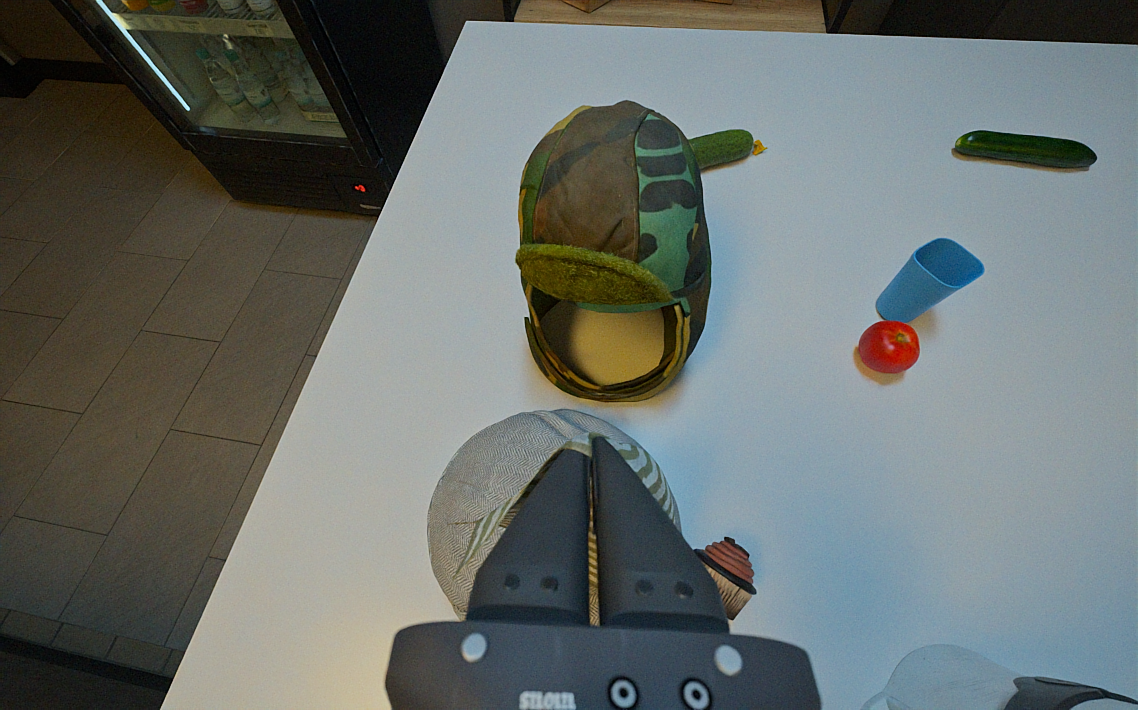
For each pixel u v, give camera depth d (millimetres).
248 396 1377
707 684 94
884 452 513
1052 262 621
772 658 100
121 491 1258
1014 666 418
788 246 654
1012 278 612
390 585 472
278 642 453
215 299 1553
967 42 859
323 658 445
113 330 1512
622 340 594
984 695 345
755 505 493
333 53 1169
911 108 780
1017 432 517
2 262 1676
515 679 95
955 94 791
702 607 114
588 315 615
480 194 729
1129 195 670
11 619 1122
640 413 547
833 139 753
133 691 928
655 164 347
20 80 2132
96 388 1412
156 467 1287
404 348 603
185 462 1290
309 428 557
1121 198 668
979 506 483
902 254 638
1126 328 571
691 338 451
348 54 1214
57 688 875
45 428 1358
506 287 642
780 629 439
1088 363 551
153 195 1807
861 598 448
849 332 585
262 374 1410
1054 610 437
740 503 494
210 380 1408
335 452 541
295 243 1656
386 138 1451
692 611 113
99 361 1458
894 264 631
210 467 1280
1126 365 548
